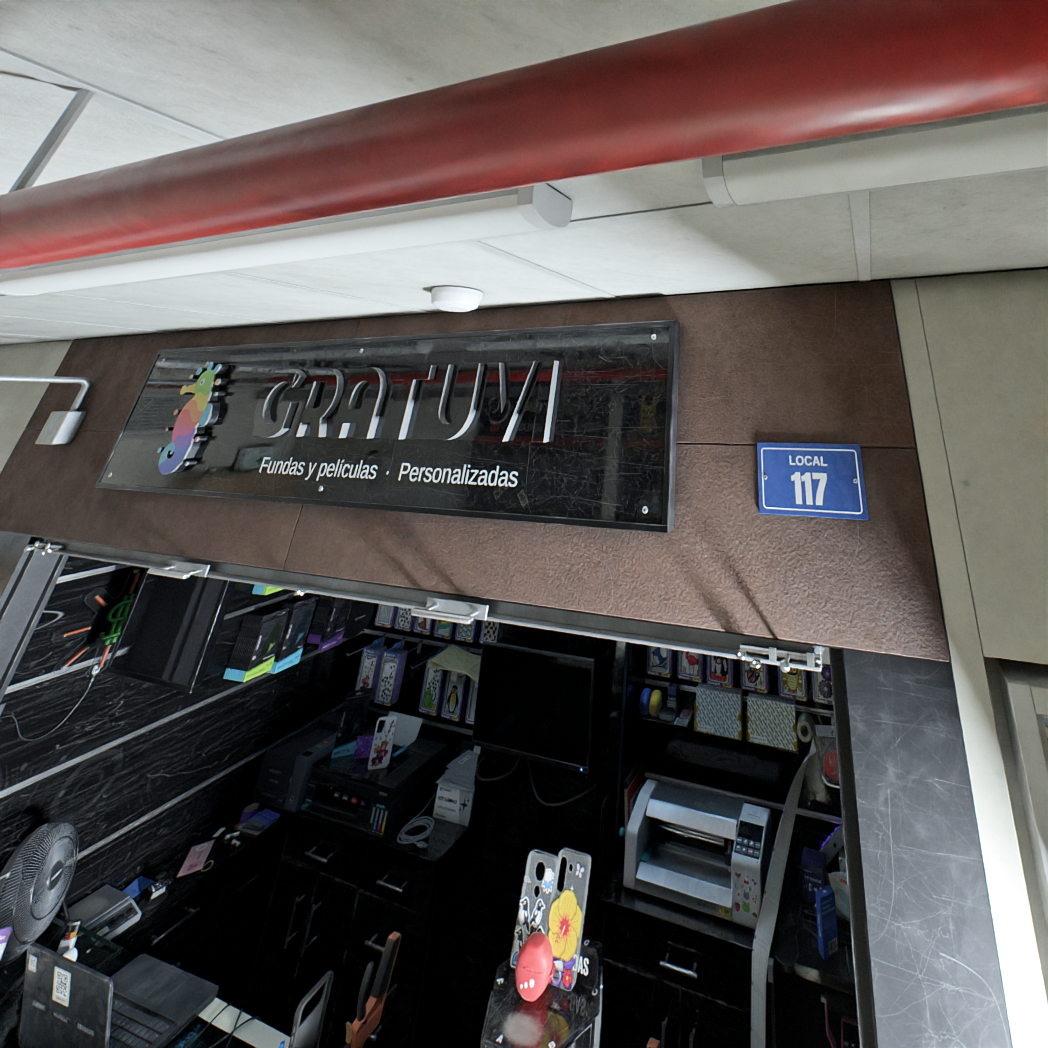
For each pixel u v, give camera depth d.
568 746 1.791
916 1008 0.601
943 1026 0.590
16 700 1.500
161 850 1.744
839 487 0.843
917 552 0.777
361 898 1.752
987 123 0.385
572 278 0.954
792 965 1.401
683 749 1.900
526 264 0.844
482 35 0.321
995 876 0.623
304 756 1.999
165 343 1.605
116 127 0.425
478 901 1.749
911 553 0.778
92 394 1.618
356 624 2.410
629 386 1.006
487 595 0.958
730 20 0.154
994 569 0.742
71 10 0.298
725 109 0.151
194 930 1.664
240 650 1.979
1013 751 0.713
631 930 1.544
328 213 0.221
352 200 0.207
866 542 0.802
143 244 0.262
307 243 0.609
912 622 0.744
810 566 0.813
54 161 0.484
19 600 1.405
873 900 0.647
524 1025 0.866
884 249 0.781
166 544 1.263
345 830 1.844
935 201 0.592
